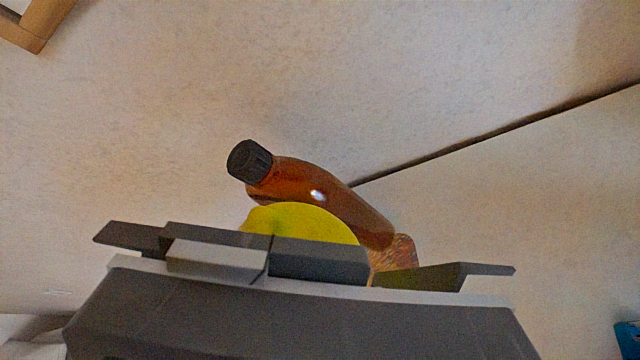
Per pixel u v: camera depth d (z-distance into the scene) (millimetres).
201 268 71
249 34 221
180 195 438
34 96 237
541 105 336
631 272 246
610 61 276
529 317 279
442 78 284
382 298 74
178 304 63
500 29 235
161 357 56
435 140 383
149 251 77
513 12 220
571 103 337
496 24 230
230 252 74
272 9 205
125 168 358
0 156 301
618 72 292
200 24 207
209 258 71
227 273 71
